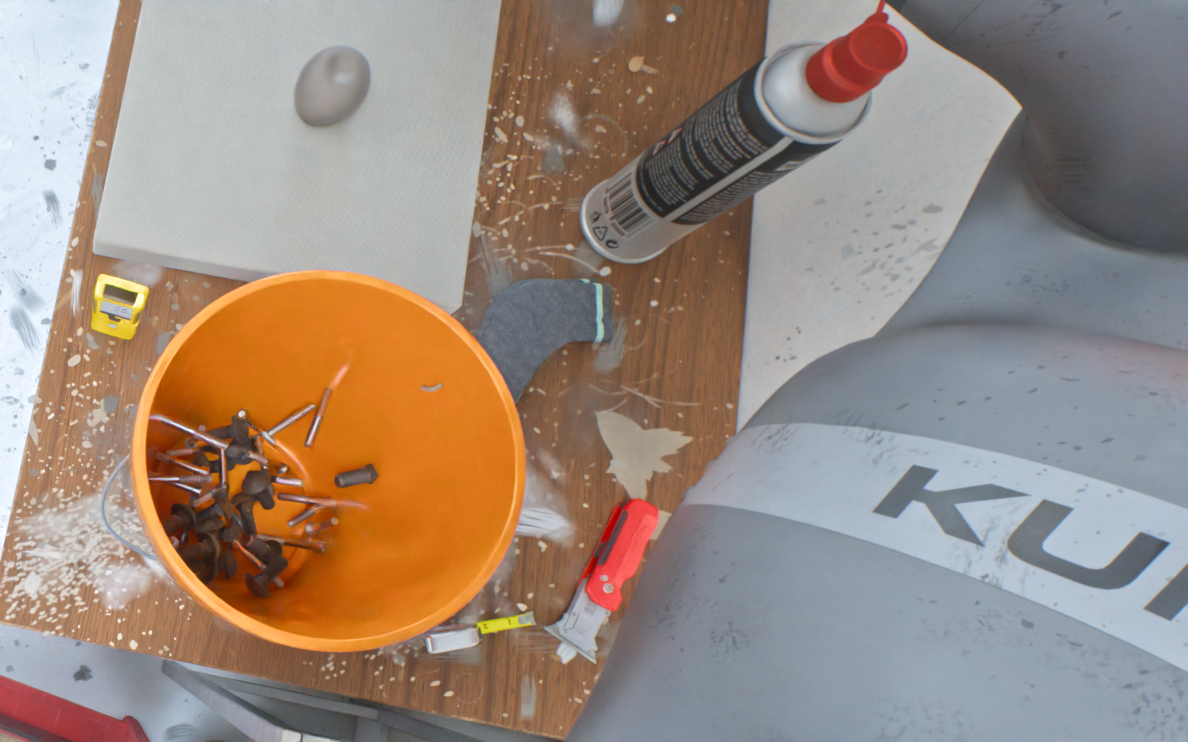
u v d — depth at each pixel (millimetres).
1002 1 226
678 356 739
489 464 475
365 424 603
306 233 737
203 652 708
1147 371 176
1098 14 210
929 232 591
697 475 721
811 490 211
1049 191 259
